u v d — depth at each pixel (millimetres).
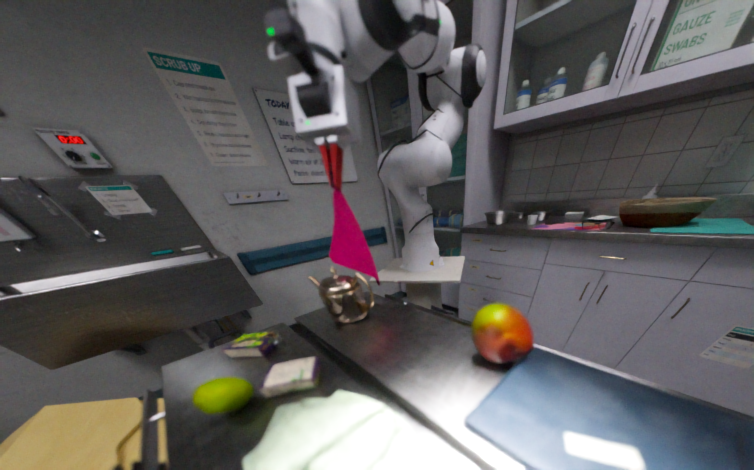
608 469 226
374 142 1696
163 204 1118
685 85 834
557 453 243
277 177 1393
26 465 528
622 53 843
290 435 282
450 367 404
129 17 870
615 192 1263
